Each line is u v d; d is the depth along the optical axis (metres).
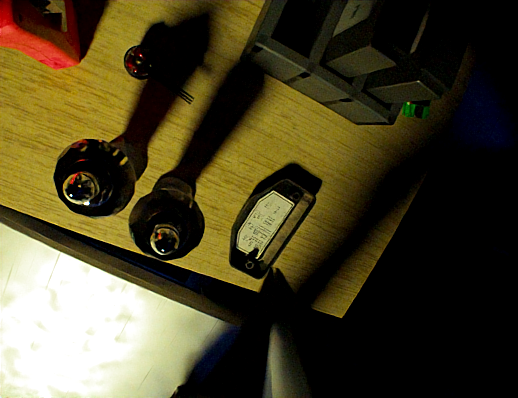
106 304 0.400
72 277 0.380
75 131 0.262
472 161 1.408
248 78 0.267
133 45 0.245
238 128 0.281
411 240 1.511
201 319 0.430
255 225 0.315
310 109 0.285
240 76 0.266
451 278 1.659
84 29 0.234
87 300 0.394
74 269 0.377
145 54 0.228
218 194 0.300
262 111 0.279
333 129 0.294
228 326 0.441
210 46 0.254
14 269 0.365
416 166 0.322
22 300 0.381
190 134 0.277
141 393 0.465
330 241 0.338
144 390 0.463
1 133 0.251
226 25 0.249
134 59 0.226
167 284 0.446
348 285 0.363
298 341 0.081
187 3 0.239
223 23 0.248
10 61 0.232
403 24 0.155
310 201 0.308
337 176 0.312
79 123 0.260
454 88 0.296
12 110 0.246
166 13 0.239
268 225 0.317
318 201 0.319
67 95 0.250
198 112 0.272
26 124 0.252
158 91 0.261
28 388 0.434
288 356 0.084
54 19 0.179
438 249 1.563
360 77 0.222
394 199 0.332
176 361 0.451
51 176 0.271
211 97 0.269
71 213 0.286
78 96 0.252
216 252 0.322
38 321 0.395
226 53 0.258
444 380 1.673
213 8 0.243
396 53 0.164
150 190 0.290
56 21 0.183
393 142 0.308
